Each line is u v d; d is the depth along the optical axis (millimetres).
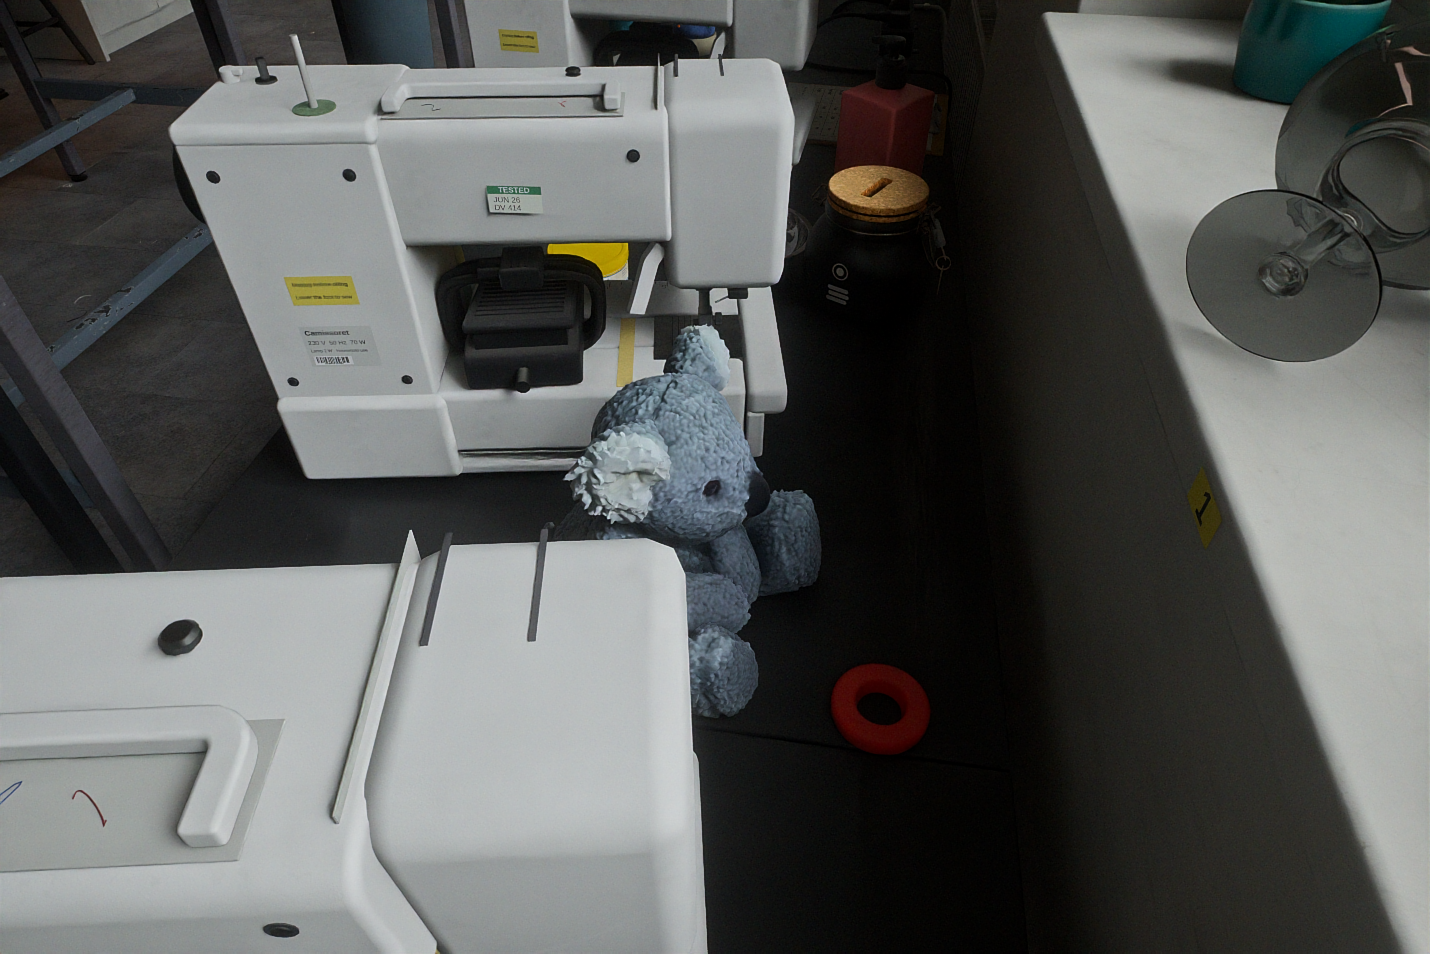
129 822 214
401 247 588
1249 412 356
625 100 561
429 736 228
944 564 656
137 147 3043
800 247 934
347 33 2592
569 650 248
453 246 720
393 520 690
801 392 808
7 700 240
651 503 504
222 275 2416
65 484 1279
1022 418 788
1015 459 798
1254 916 326
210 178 547
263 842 211
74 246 2535
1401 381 371
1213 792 367
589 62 1052
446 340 694
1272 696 275
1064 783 561
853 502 704
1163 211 484
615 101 539
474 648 248
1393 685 262
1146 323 420
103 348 2162
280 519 690
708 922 471
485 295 683
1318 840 244
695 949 380
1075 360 641
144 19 3918
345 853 211
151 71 3597
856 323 892
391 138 542
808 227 966
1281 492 322
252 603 264
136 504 1405
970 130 1519
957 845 501
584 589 264
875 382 819
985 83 1241
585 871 229
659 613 260
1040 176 824
